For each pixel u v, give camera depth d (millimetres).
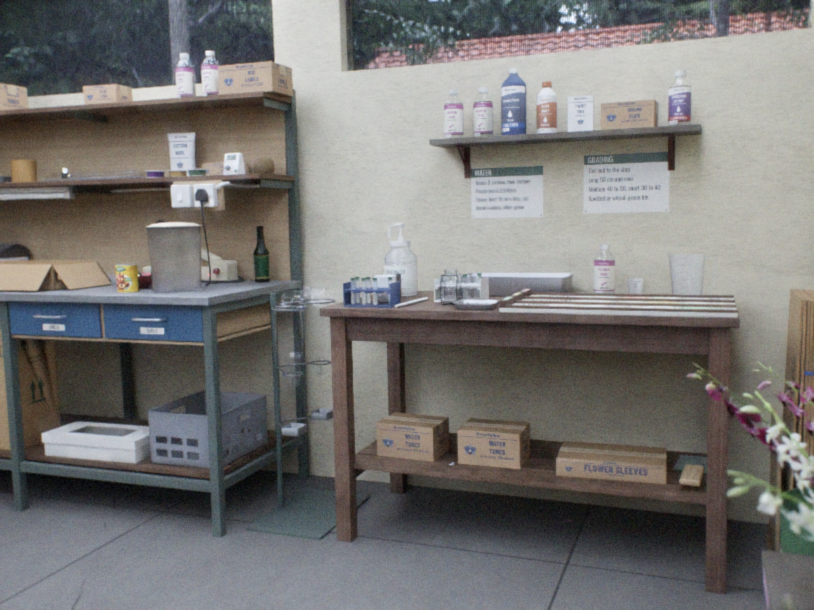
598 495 3076
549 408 3103
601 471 2575
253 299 3021
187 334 2803
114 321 2904
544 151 2999
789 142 2717
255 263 3263
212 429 2806
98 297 2874
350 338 2707
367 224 3278
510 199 3062
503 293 2915
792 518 1038
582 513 2999
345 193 3297
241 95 3084
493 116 3050
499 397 3167
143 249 3588
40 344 3306
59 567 2641
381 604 2335
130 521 3019
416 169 3180
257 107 3312
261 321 3151
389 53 3237
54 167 3704
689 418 2928
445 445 2894
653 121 2709
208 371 2785
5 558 2724
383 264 3274
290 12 3290
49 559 2705
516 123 2888
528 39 3043
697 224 2844
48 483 3479
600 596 2360
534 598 2354
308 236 3377
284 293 3241
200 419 2919
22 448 3149
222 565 2620
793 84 2695
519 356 3121
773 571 1623
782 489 2614
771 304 2792
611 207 2937
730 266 2823
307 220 3370
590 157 2943
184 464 2965
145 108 3340
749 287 2810
